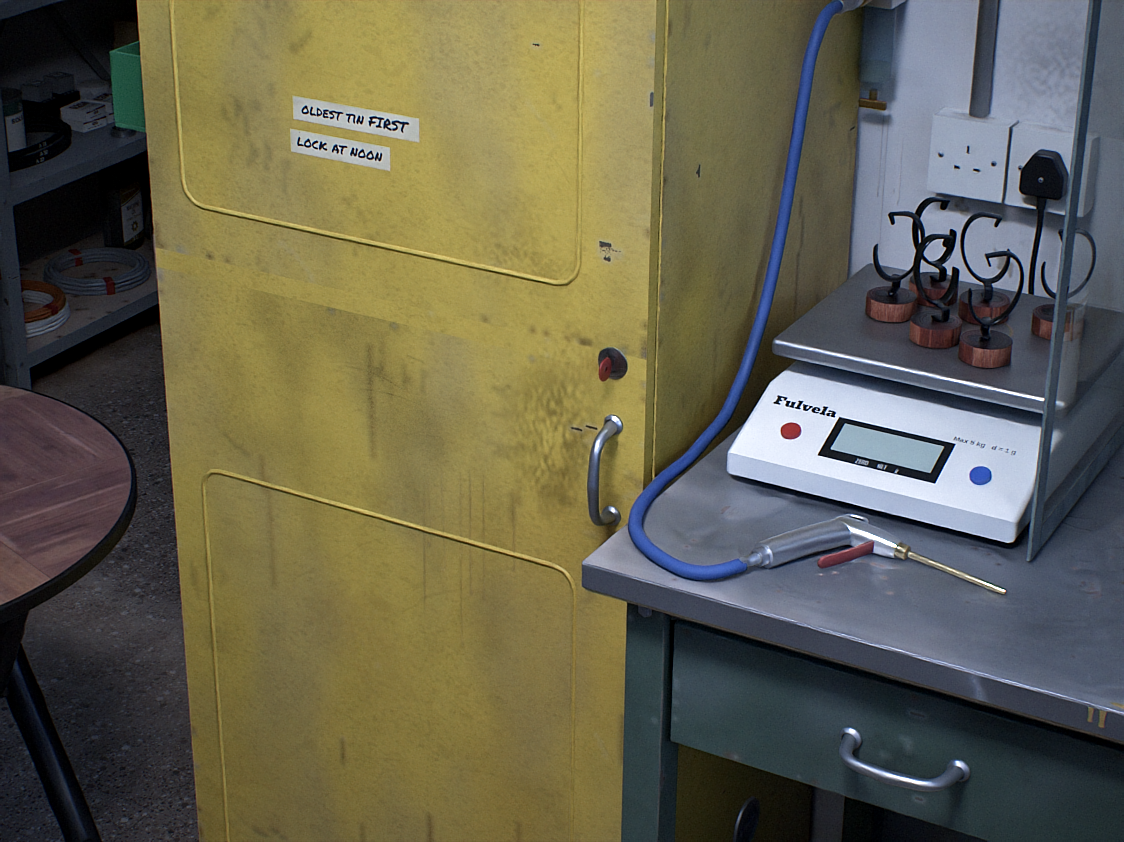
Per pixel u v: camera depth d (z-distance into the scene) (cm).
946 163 238.7
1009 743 184.5
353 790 251.0
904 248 248.9
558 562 223.4
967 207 243.2
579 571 222.5
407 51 209.5
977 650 182.5
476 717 237.1
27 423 264.5
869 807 269.2
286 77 217.9
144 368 457.5
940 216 245.2
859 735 191.7
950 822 190.5
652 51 196.2
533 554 224.7
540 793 236.6
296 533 240.5
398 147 214.2
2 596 226.3
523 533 224.3
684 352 215.8
